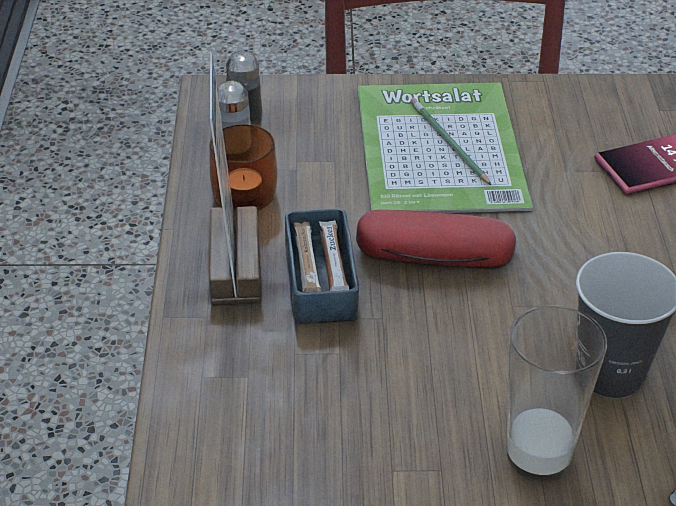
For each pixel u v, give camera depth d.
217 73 2.920
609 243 1.336
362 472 1.108
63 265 2.430
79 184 2.614
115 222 2.525
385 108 1.504
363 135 1.465
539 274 1.300
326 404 1.167
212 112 1.138
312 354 1.213
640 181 1.400
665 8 3.148
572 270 1.305
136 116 2.792
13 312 2.334
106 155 2.687
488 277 1.296
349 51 2.993
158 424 1.147
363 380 1.189
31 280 2.398
